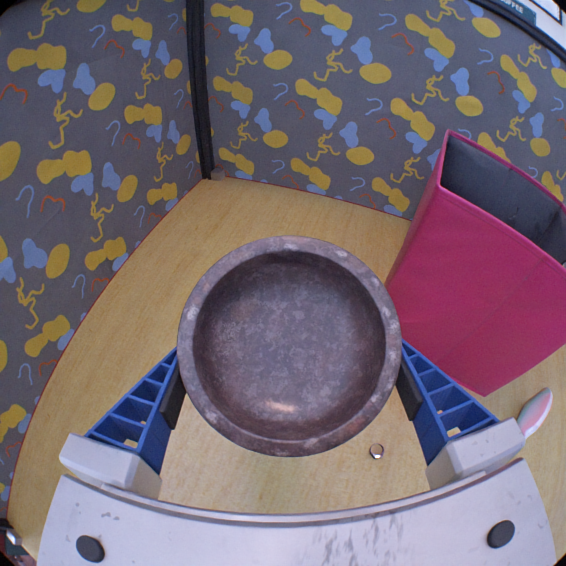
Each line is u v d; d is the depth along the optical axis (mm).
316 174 612
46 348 320
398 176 539
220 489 271
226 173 690
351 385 93
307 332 104
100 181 366
